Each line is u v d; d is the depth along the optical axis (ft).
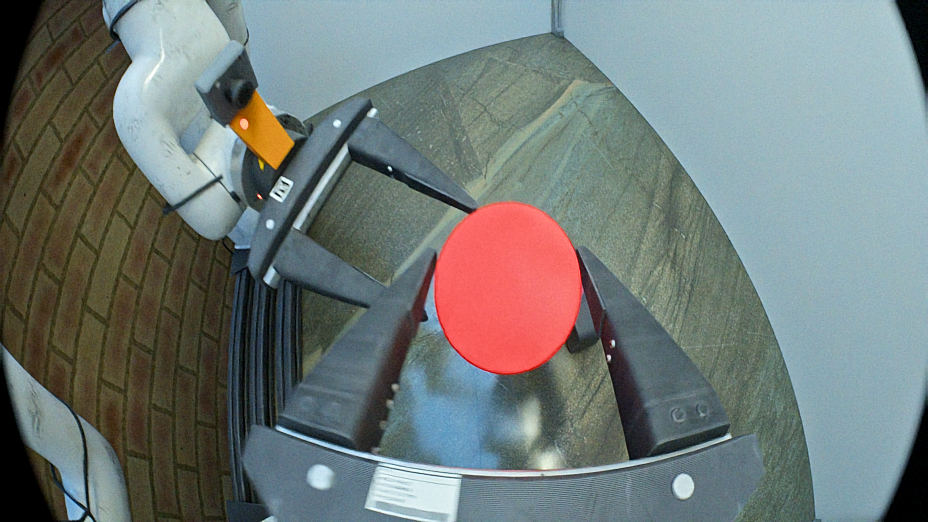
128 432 0.780
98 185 0.875
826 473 0.343
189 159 0.513
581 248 0.490
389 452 0.993
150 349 1.250
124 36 0.249
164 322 1.473
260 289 1.354
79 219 0.674
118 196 1.105
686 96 1.171
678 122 1.302
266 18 1.486
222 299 2.299
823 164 0.475
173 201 0.496
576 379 1.020
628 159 1.458
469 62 2.152
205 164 0.565
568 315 0.436
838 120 0.348
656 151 1.458
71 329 0.499
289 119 0.665
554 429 0.950
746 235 1.002
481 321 0.469
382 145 0.647
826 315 0.526
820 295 0.563
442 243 1.395
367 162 0.671
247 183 0.606
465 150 1.663
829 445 0.382
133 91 0.311
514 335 0.452
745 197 0.962
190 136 0.898
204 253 2.158
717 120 1.013
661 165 1.407
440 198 0.632
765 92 0.676
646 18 1.216
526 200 1.433
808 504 0.373
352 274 0.544
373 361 0.297
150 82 0.343
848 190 0.368
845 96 0.282
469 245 0.498
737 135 0.915
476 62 2.136
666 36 1.134
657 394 0.223
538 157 1.553
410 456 0.978
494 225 0.493
